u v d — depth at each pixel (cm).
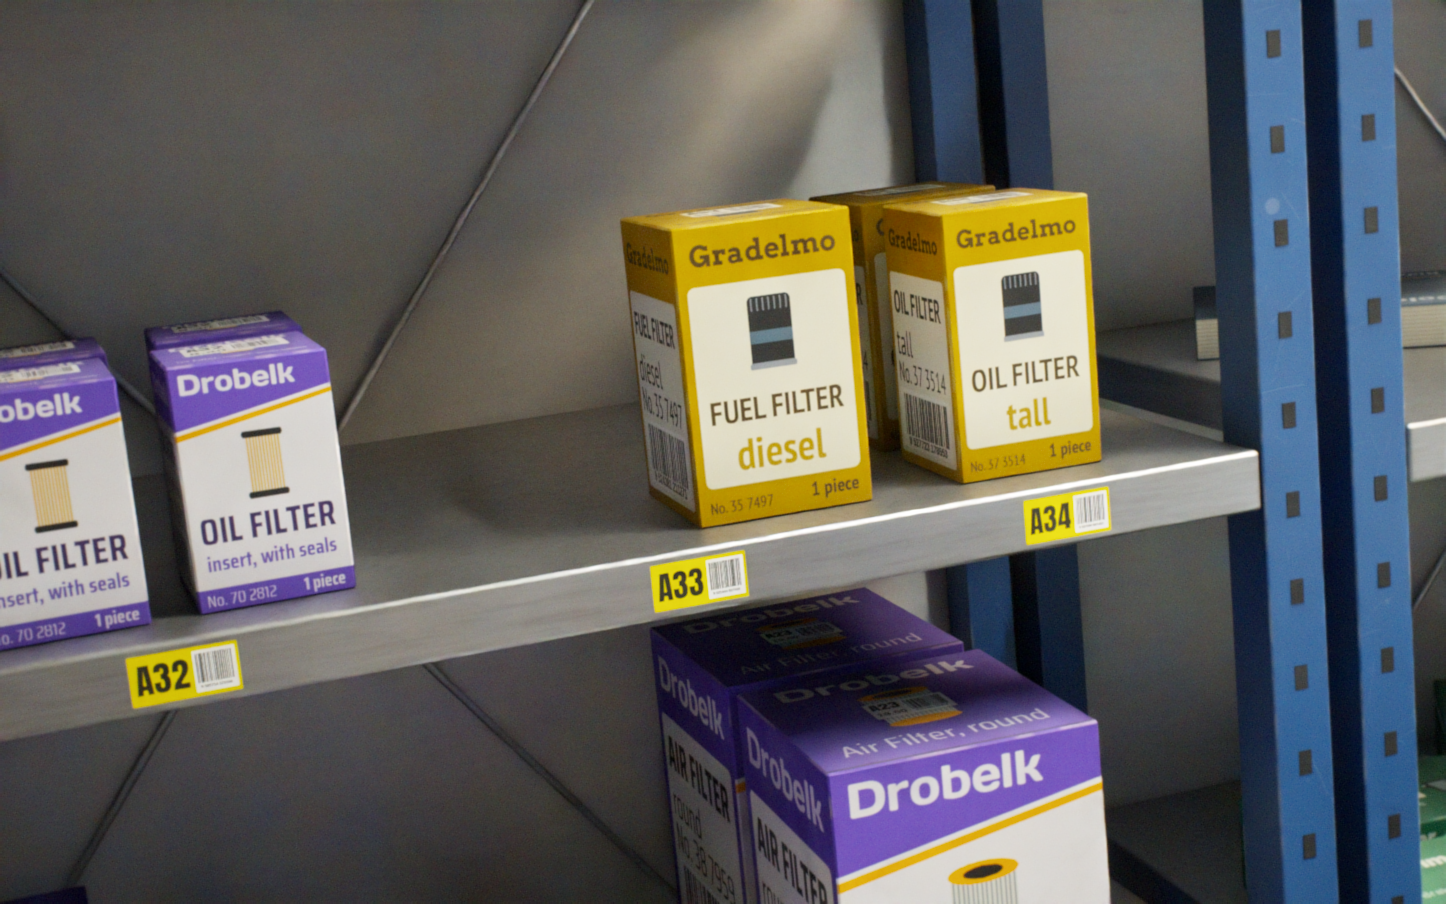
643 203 148.3
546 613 103.8
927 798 116.6
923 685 128.1
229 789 145.3
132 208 137.5
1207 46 114.5
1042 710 121.6
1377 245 115.7
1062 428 115.2
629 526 111.9
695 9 147.3
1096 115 158.4
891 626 140.9
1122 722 167.2
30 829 141.5
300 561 103.3
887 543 109.1
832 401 110.7
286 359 101.6
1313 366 115.7
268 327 112.1
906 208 115.9
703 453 109.0
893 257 118.5
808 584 108.1
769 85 149.9
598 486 122.6
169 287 138.9
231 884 146.4
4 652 98.9
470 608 102.5
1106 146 159.0
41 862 142.0
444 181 143.6
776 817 125.4
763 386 109.5
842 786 115.0
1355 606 119.1
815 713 124.9
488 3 142.7
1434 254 169.7
